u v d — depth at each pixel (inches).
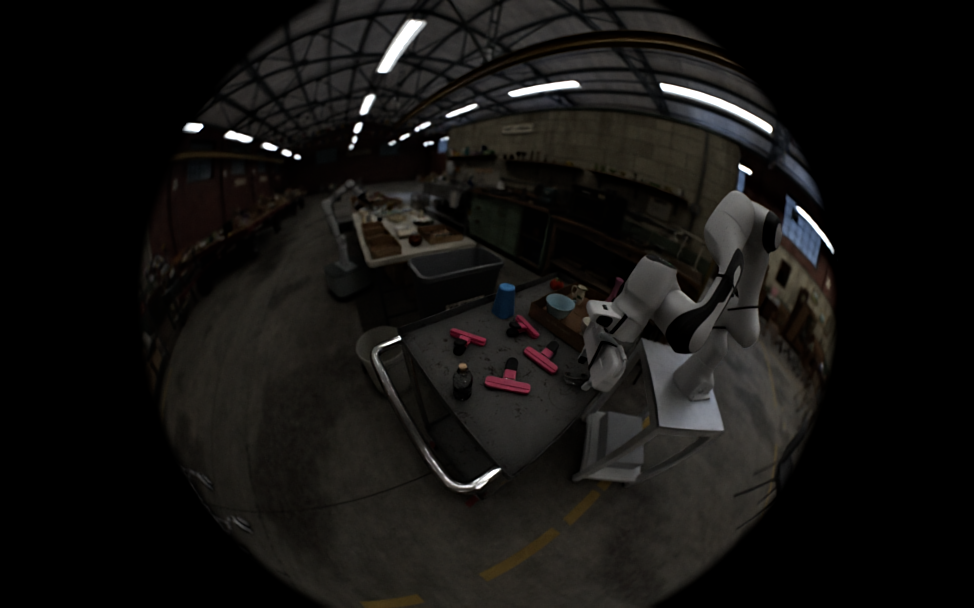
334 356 55.19
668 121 45.23
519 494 31.93
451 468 35.95
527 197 115.37
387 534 20.77
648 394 23.26
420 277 38.93
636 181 65.58
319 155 546.63
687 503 20.11
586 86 189.40
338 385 47.53
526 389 18.16
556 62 156.05
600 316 14.93
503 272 111.45
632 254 65.78
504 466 12.73
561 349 23.46
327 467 28.96
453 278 41.77
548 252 99.01
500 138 127.96
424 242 56.69
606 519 24.57
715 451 29.57
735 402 42.27
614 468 30.93
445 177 205.44
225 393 28.78
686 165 49.29
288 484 20.93
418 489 30.85
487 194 120.82
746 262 11.53
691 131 39.17
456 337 23.46
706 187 45.88
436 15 75.66
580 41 24.13
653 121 50.89
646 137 57.85
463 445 35.12
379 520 22.98
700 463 28.69
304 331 60.78
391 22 72.01
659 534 16.17
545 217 116.92
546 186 113.81
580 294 29.89
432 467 11.50
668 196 62.10
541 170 112.28
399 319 73.44
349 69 160.29
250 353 45.38
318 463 28.84
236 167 148.88
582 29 71.63
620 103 191.92
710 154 37.47
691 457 31.58
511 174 132.55
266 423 30.31
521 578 15.00
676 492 24.52
